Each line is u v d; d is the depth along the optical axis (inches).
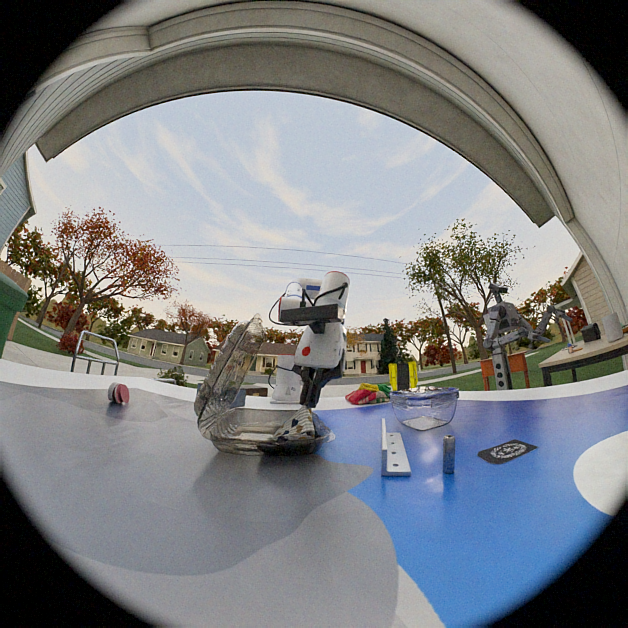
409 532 2.31
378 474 6.05
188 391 22.83
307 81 31.27
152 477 3.29
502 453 4.37
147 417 8.58
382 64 22.58
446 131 40.88
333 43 15.38
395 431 11.71
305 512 3.73
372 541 2.27
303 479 5.92
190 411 13.38
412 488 4.49
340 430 13.17
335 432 12.70
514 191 53.21
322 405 24.59
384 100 35.83
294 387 26.88
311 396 10.21
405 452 7.49
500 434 6.18
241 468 6.19
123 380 16.29
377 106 38.44
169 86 20.60
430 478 4.83
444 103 30.72
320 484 5.55
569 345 15.37
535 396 9.08
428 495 3.79
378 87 31.63
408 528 2.48
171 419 9.97
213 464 5.92
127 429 5.70
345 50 18.67
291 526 3.00
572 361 11.67
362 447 9.45
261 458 7.59
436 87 22.88
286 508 3.87
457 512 2.43
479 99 15.57
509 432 5.88
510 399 11.47
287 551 1.98
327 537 2.58
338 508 3.95
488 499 2.31
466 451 6.02
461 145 44.11
